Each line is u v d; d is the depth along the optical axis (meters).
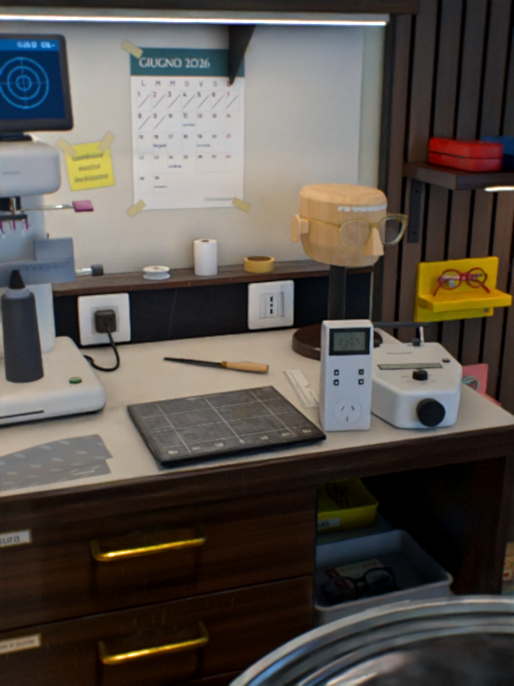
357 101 1.559
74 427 1.149
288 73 1.504
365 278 1.586
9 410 1.130
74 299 1.429
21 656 1.046
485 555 1.262
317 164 1.572
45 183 1.101
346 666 0.697
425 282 1.683
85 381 1.185
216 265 1.514
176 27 1.423
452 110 1.602
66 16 1.181
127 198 1.484
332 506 1.624
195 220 1.533
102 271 1.234
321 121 1.549
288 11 1.265
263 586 1.126
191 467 1.037
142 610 1.080
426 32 1.539
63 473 1.020
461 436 1.126
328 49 1.513
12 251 1.229
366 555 1.455
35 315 1.169
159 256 1.533
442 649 0.712
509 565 1.823
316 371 1.358
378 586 1.377
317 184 1.440
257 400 1.203
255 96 1.499
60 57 1.116
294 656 0.709
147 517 1.041
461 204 1.669
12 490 0.980
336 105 1.549
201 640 1.077
